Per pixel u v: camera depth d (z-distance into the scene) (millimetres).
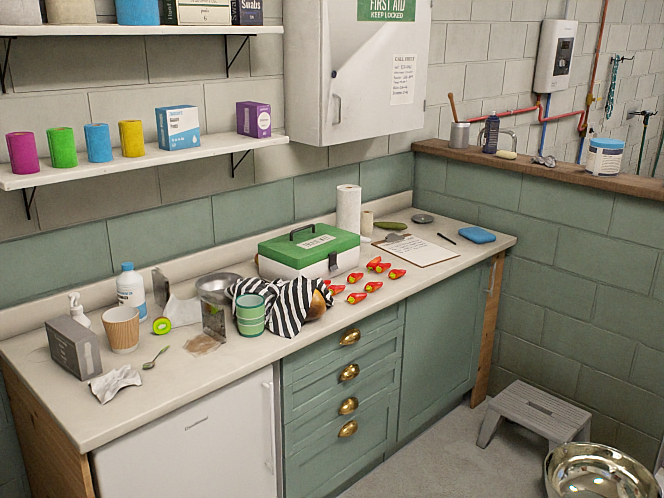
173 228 2048
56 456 1516
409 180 2952
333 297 2011
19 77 1574
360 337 1993
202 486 1659
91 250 1855
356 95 2201
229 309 1918
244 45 2045
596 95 4294
